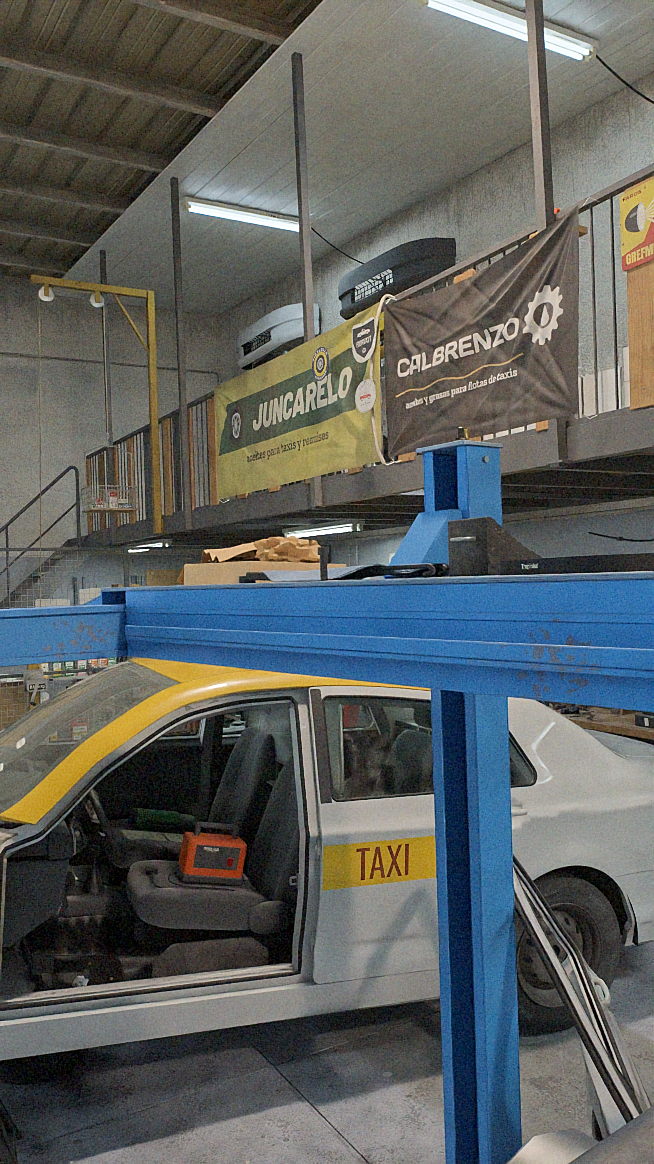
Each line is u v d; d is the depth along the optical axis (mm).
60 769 3015
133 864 3637
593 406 3607
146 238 8838
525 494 5669
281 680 3398
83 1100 3255
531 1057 3448
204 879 3522
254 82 5826
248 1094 3260
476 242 7285
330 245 9076
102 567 11096
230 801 4419
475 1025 2440
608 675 870
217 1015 3115
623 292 5992
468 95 6019
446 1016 2527
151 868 3571
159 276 10092
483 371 3991
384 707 5106
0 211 8510
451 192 7547
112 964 3499
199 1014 3087
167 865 3672
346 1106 3166
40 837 2918
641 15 5096
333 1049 3553
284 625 1385
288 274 10059
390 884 3296
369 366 4822
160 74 6028
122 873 4331
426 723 4630
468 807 2439
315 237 8831
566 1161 136
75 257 9900
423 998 3452
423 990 3432
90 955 3547
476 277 4000
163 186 7531
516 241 3915
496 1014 2437
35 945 3549
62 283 7536
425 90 5946
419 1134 2994
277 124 6410
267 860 3755
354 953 3284
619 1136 111
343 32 5261
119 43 5665
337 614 1275
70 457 10921
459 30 5245
